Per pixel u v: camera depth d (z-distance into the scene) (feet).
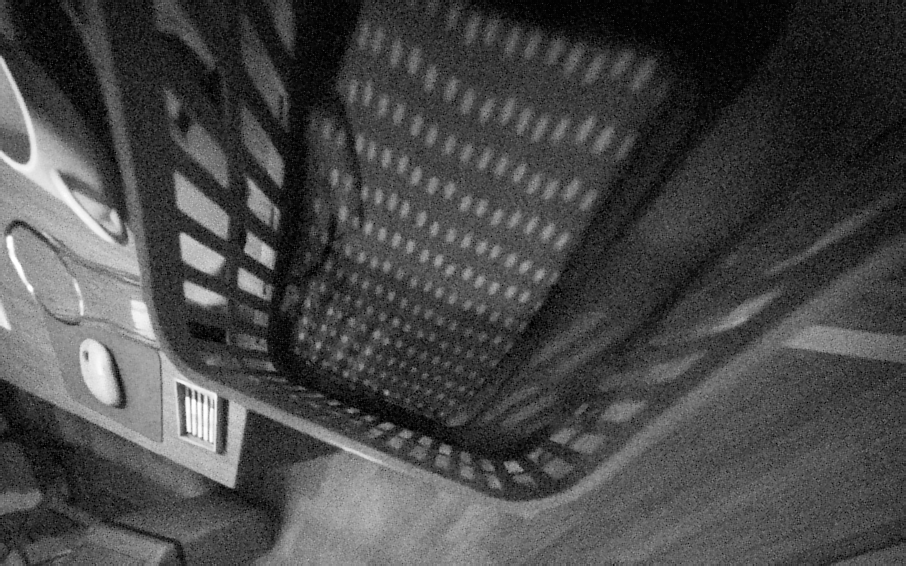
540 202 0.748
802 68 0.759
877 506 2.796
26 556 6.657
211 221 1.237
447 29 0.736
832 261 0.530
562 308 0.963
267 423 2.005
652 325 0.878
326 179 0.884
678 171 0.823
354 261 0.933
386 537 4.550
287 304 1.061
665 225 0.855
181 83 0.724
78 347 1.838
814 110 0.769
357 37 0.786
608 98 0.667
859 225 1.381
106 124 1.288
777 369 2.534
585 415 1.108
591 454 0.739
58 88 1.196
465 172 0.784
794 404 2.600
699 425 2.784
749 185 0.810
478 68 0.735
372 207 0.866
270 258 1.164
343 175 0.864
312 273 0.991
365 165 0.841
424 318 0.933
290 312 1.071
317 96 0.839
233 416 1.732
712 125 0.796
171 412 1.872
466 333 0.909
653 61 0.643
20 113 1.275
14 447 6.457
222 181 1.178
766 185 0.806
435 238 0.846
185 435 1.904
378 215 0.867
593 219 0.752
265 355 1.198
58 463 6.265
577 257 0.831
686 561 3.382
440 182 0.798
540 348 1.020
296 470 4.447
